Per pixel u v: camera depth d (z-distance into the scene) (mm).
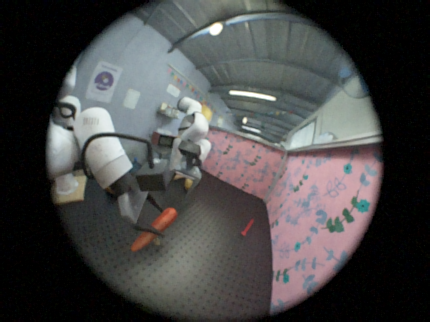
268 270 127
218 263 170
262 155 772
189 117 413
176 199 446
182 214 360
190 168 292
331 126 381
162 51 676
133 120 971
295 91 1036
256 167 800
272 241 272
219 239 280
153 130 1372
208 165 1045
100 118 56
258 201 709
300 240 133
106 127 69
